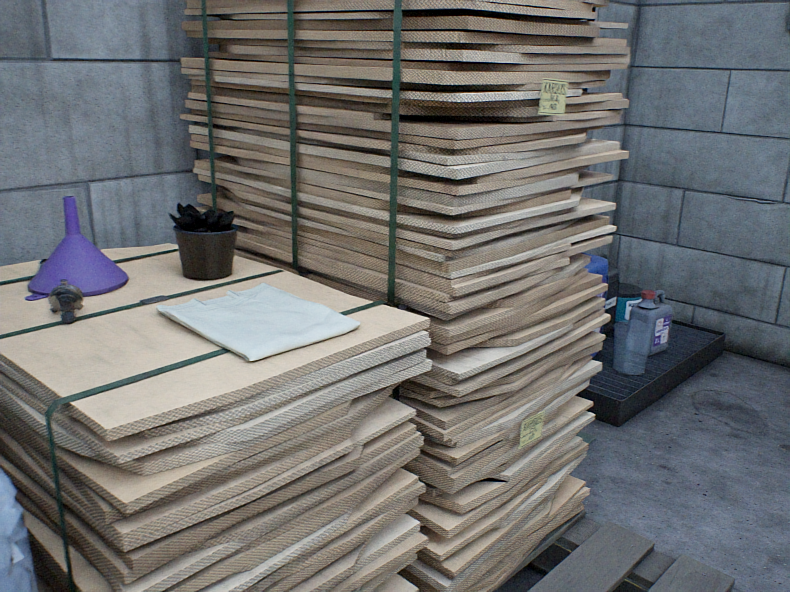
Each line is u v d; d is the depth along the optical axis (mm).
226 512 815
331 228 1156
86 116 1316
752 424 2171
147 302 1032
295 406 840
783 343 2573
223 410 783
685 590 1292
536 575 1516
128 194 1407
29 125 1250
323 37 1073
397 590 1117
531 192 1097
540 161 1104
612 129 2733
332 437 910
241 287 1119
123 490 725
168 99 1423
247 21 1198
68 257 1071
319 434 886
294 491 874
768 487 1850
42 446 816
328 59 1082
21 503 925
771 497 1807
